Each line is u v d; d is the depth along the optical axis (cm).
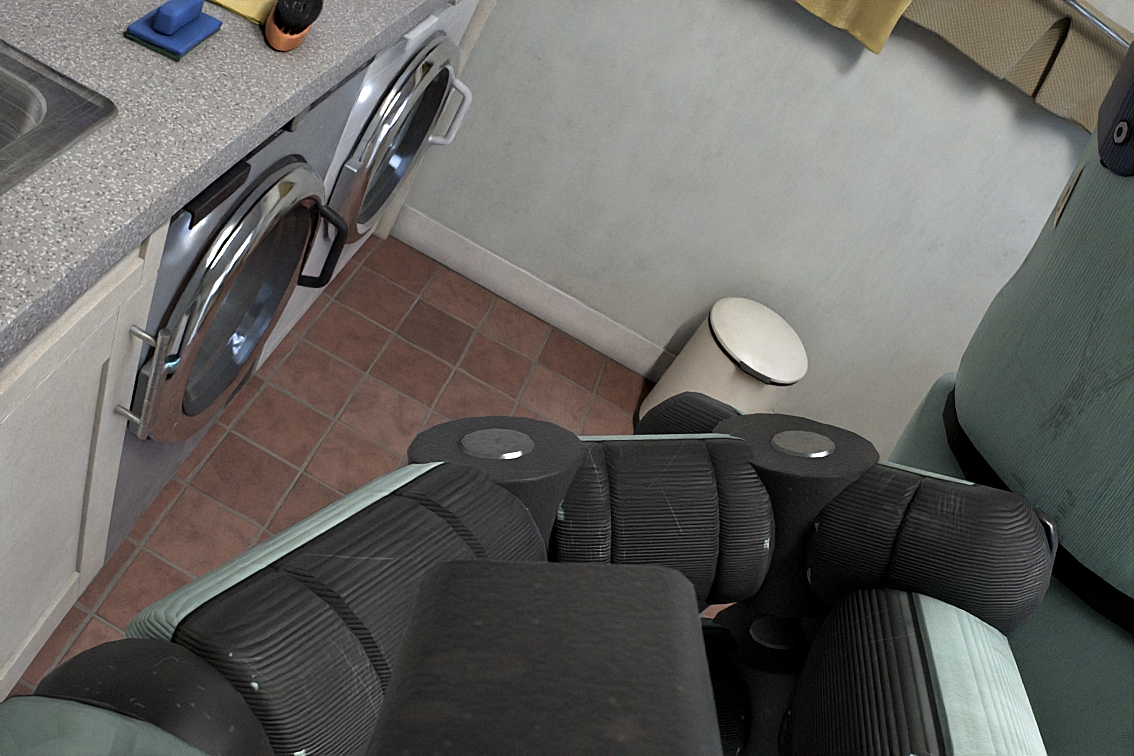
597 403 226.0
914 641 10.3
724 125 199.9
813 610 12.6
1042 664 15.0
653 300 229.2
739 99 195.8
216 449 167.9
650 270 224.7
